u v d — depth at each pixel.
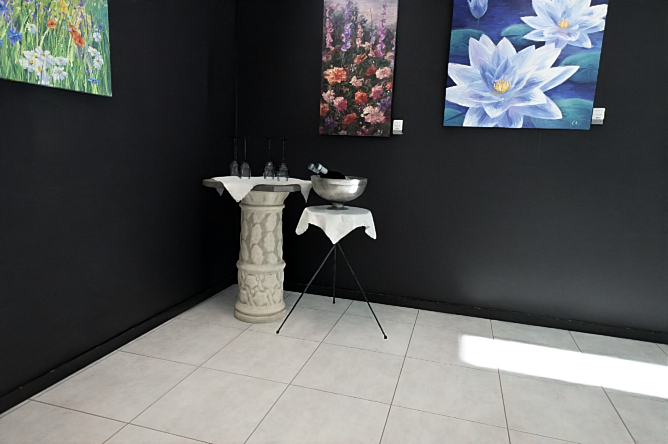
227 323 2.501
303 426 1.610
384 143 2.781
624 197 2.458
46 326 1.767
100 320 2.034
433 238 2.783
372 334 2.441
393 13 2.615
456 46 2.545
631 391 1.971
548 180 2.551
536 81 2.458
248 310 2.525
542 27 2.412
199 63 2.589
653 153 2.390
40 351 1.752
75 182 1.836
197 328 2.416
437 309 2.830
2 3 1.463
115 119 2.013
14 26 1.506
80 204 1.870
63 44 1.686
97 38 1.833
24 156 1.617
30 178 1.647
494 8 2.463
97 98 1.907
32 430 1.530
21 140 1.601
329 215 2.281
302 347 2.243
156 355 2.093
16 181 1.597
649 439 1.638
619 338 2.554
